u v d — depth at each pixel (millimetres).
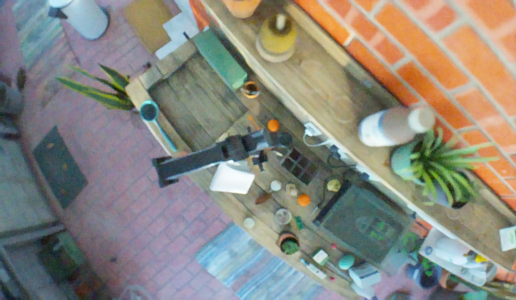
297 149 962
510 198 442
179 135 849
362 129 460
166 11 1887
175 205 1244
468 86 355
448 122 439
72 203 854
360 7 417
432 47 357
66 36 1368
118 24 1656
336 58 542
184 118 905
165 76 946
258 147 613
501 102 320
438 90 405
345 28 480
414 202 443
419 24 352
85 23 1308
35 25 1222
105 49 1518
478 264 729
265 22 441
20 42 1072
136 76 1552
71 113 1166
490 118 354
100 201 991
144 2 1839
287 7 547
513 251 431
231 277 1102
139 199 1148
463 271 805
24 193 525
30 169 735
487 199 488
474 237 431
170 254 1035
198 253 1118
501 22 254
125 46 1609
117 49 1567
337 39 522
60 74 1226
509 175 399
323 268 754
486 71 310
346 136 472
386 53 442
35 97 1021
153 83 892
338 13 464
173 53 989
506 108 318
